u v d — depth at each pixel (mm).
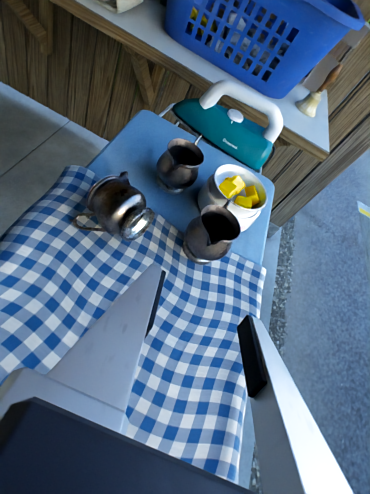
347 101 1171
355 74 1152
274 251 1886
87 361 58
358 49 1095
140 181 545
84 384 54
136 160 572
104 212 404
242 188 553
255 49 905
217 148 720
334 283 1942
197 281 469
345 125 1296
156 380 365
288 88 918
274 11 755
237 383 397
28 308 356
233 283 494
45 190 1493
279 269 1821
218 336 430
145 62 1051
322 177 1508
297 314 1676
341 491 63
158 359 379
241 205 520
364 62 1117
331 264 2040
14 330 338
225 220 477
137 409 340
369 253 2292
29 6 1360
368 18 1026
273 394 80
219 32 839
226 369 405
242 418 385
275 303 1660
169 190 548
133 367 63
